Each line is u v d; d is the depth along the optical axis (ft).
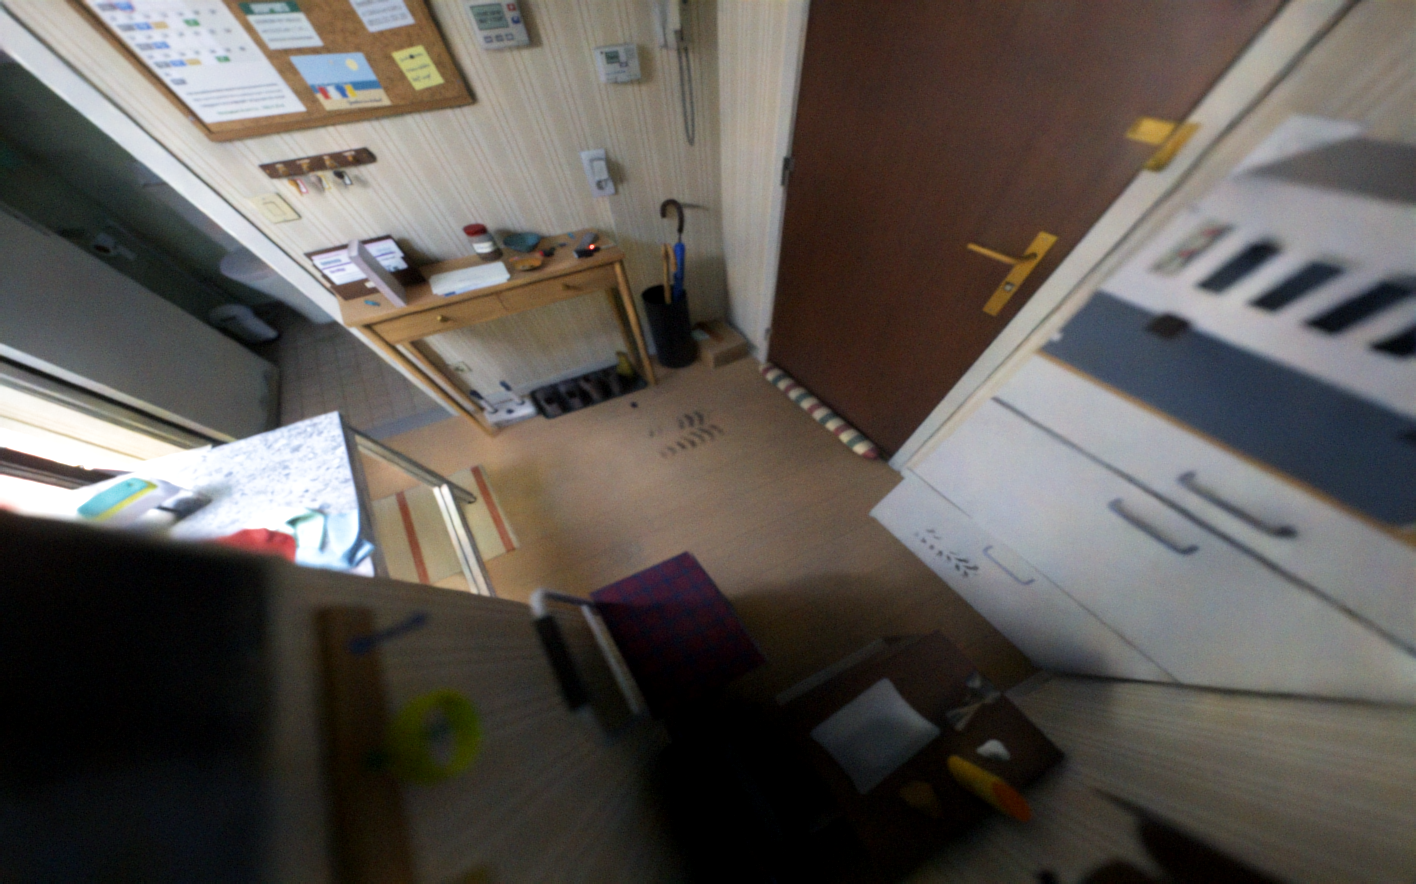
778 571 4.835
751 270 5.819
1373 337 1.299
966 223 3.065
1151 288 1.657
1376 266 1.240
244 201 3.552
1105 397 2.101
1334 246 1.286
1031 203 2.663
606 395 6.762
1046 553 3.038
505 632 2.243
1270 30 1.649
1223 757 2.118
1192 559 2.203
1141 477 2.179
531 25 3.391
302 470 3.274
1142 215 2.249
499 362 6.143
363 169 3.701
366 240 4.075
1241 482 1.839
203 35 2.773
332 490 3.141
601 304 6.037
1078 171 2.389
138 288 5.690
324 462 3.315
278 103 3.155
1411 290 1.716
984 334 3.454
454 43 3.297
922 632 4.363
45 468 3.490
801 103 3.635
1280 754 1.978
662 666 2.399
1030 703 3.628
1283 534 1.766
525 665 2.215
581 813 1.834
